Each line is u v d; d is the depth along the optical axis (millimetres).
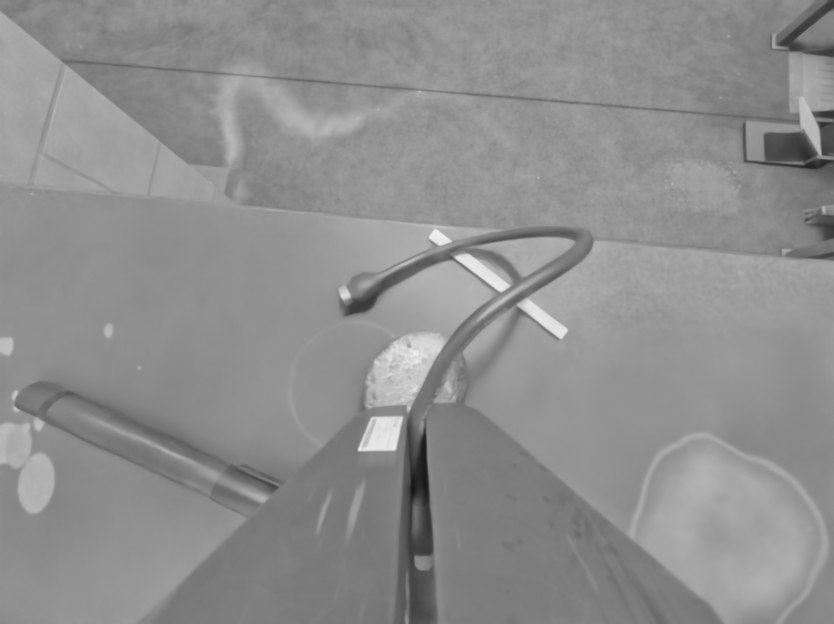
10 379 166
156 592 151
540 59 1192
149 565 153
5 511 157
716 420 158
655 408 159
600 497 154
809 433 156
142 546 154
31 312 170
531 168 1135
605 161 1135
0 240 176
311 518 57
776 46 1178
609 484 154
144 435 149
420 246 172
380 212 1122
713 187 1115
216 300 169
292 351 165
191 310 169
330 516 57
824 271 167
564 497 58
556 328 162
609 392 160
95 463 159
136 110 1190
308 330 167
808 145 1119
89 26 1241
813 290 165
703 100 1160
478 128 1159
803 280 166
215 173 1152
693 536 151
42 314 170
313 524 56
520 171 1135
